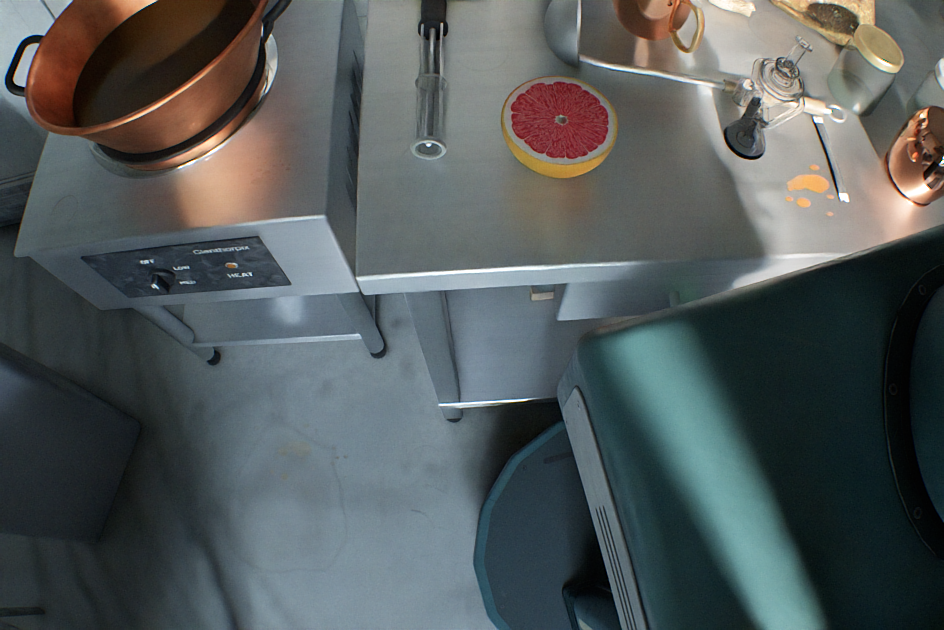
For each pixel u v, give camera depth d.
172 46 0.772
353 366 1.417
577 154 0.517
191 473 1.341
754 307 0.213
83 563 1.260
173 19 0.796
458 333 1.222
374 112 0.614
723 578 0.180
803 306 0.212
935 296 0.195
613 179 0.572
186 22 0.789
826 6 0.592
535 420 1.352
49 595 1.225
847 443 0.192
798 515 0.185
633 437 0.200
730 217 0.552
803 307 0.212
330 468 1.336
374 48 0.648
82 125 0.733
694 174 0.570
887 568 0.172
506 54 0.635
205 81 0.657
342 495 1.313
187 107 0.679
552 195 0.568
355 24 1.012
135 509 1.311
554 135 0.525
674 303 0.635
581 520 1.039
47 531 1.061
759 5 0.663
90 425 1.163
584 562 1.012
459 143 0.594
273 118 0.795
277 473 1.336
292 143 0.776
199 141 0.769
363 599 1.228
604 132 0.525
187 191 0.761
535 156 0.518
